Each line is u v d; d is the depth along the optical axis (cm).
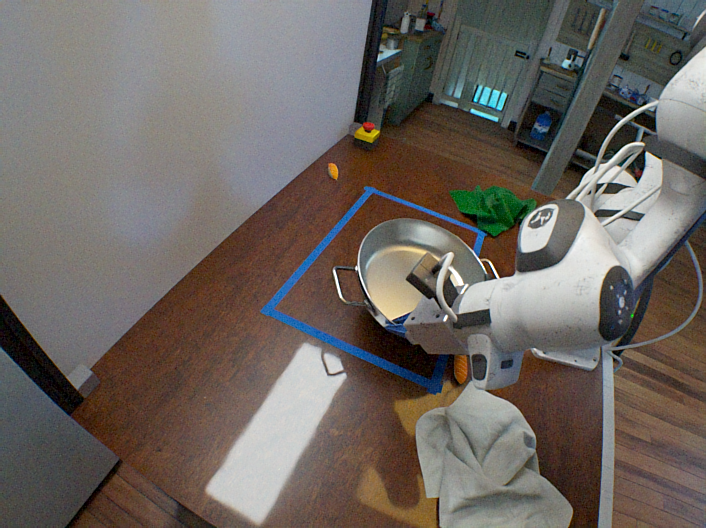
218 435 57.1
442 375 71.0
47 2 31.4
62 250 47.6
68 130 41.4
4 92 31.6
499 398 67.8
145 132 54.1
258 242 90.0
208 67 60.4
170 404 59.3
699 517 126.1
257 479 53.3
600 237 35.6
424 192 115.8
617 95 282.0
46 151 39.6
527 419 66.2
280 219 97.1
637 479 137.6
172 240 71.1
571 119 159.4
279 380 65.8
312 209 101.9
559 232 36.4
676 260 265.9
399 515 52.2
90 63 40.0
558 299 33.1
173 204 67.3
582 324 31.3
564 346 34.1
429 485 55.9
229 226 88.9
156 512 110.7
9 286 40.9
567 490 56.8
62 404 51.6
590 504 55.1
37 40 32.4
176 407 59.1
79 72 39.2
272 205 100.8
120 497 111.3
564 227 36.5
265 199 100.3
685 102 30.8
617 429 155.0
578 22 293.9
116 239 57.2
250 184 90.2
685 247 284.0
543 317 34.3
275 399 63.1
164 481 50.5
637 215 51.3
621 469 140.8
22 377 70.1
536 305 35.0
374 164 123.8
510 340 39.0
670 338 201.9
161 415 57.7
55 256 46.8
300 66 88.0
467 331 43.2
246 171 86.2
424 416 63.3
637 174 160.0
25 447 75.2
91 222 51.0
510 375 43.1
